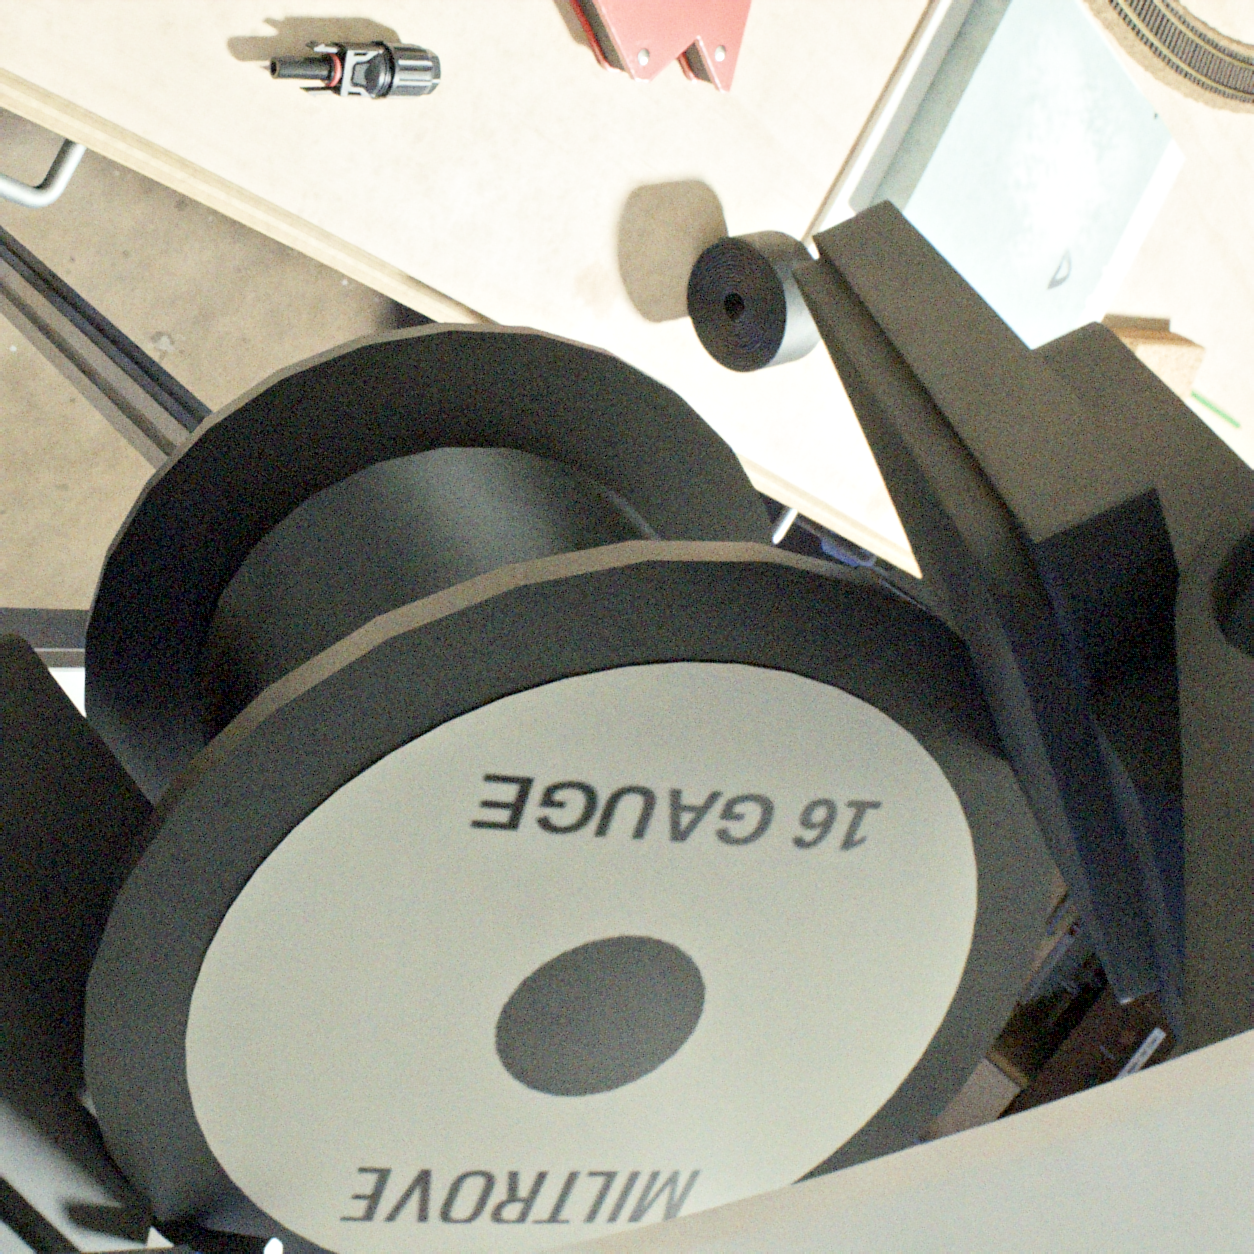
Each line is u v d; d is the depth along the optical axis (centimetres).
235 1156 8.4
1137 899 5.5
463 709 7.4
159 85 44.2
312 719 7.3
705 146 55.8
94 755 10.6
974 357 6.0
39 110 52.7
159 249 170.5
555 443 11.6
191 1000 7.9
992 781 7.8
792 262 54.6
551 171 52.7
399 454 11.5
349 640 7.4
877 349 6.8
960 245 63.1
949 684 7.5
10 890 8.9
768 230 56.7
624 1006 8.1
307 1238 8.7
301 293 182.5
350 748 7.4
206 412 94.7
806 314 54.6
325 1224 8.7
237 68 45.1
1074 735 5.2
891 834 7.8
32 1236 7.8
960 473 5.6
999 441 5.4
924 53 58.9
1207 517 5.4
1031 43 59.3
